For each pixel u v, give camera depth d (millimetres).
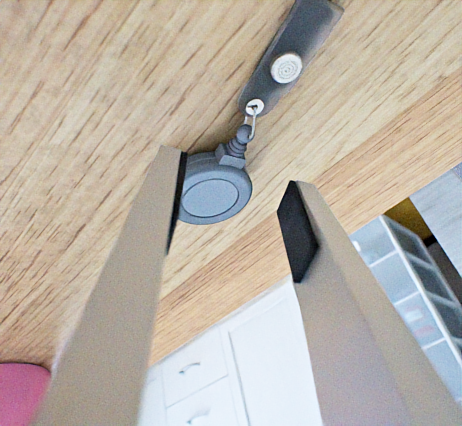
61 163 131
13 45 99
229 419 1803
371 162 165
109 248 172
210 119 130
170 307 228
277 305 1814
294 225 106
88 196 145
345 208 187
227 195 145
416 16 117
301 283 98
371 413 61
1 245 156
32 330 214
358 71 128
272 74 115
